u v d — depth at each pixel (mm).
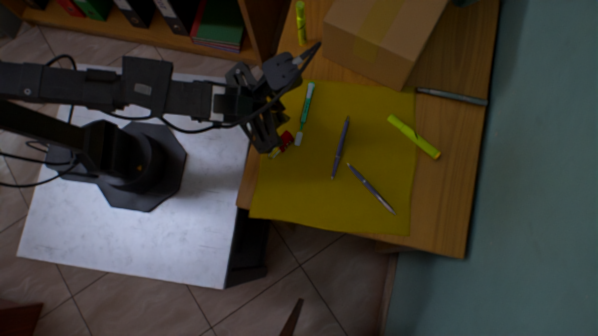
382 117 733
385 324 1248
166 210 807
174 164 819
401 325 1048
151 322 1392
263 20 1415
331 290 1379
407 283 1088
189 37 1563
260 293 1393
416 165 708
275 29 1624
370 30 642
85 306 1420
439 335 739
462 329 637
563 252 415
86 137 649
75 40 1689
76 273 1451
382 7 651
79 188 830
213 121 504
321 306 1369
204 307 1393
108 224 808
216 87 865
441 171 703
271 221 1450
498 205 607
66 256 797
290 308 1374
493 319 539
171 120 853
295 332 1354
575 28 490
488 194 656
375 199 698
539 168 506
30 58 1683
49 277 1454
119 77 454
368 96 744
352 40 661
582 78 451
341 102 745
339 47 703
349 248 1409
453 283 727
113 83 451
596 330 342
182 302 1402
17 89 427
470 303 629
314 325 1355
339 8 656
